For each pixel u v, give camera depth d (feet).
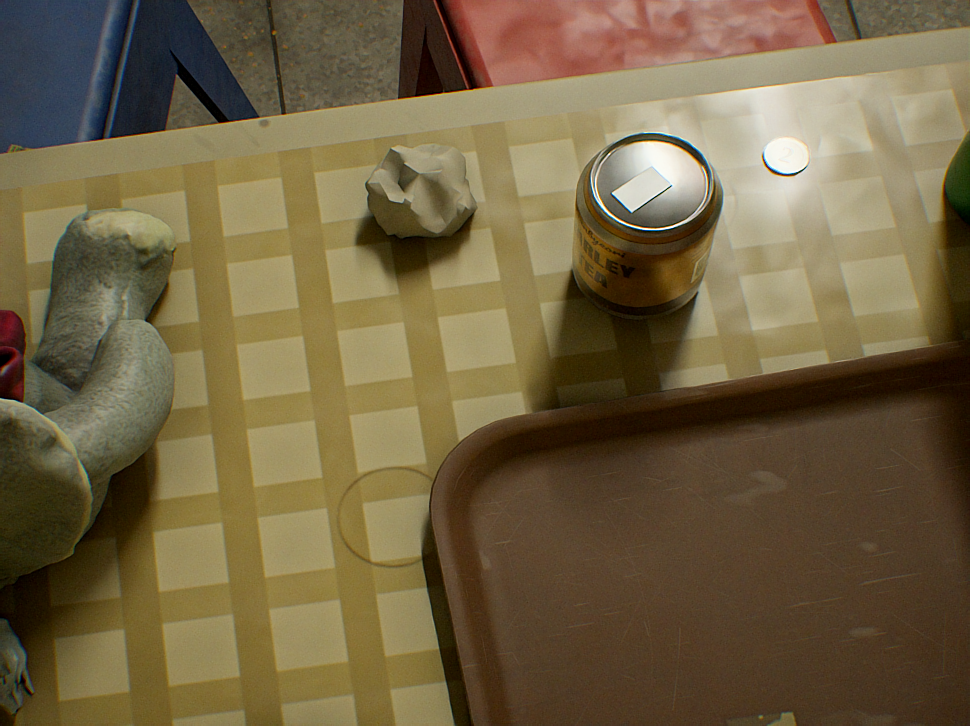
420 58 4.835
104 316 2.644
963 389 2.700
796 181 2.861
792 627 2.564
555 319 2.777
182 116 5.661
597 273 2.603
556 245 2.827
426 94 5.466
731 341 2.754
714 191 2.460
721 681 2.536
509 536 2.629
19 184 2.898
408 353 2.761
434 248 2.831
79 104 4.079
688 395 2.646
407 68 5.121
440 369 2.749
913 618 2.564
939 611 2.567
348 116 2.931
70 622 2.606
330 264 2.824
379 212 2.786
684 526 2.628
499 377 2.741
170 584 2.625
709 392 2.647
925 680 2.528
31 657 2.587
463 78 4.154
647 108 2.921
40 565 2.577
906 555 2.602
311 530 2.652
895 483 2.646
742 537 2.619
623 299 2.650
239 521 2.661
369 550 2.638
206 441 2.712
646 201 2.441
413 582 2.617
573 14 4.138
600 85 2.942
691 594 2.588
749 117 2.910
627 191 2.448
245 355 2.767
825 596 2.581
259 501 2.672
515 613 2.584
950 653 2.543
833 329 2.758
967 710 2.510
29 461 2.049
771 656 2.548
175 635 2.594
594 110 2.922
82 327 2.633
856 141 2.887
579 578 2.602
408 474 2.683
